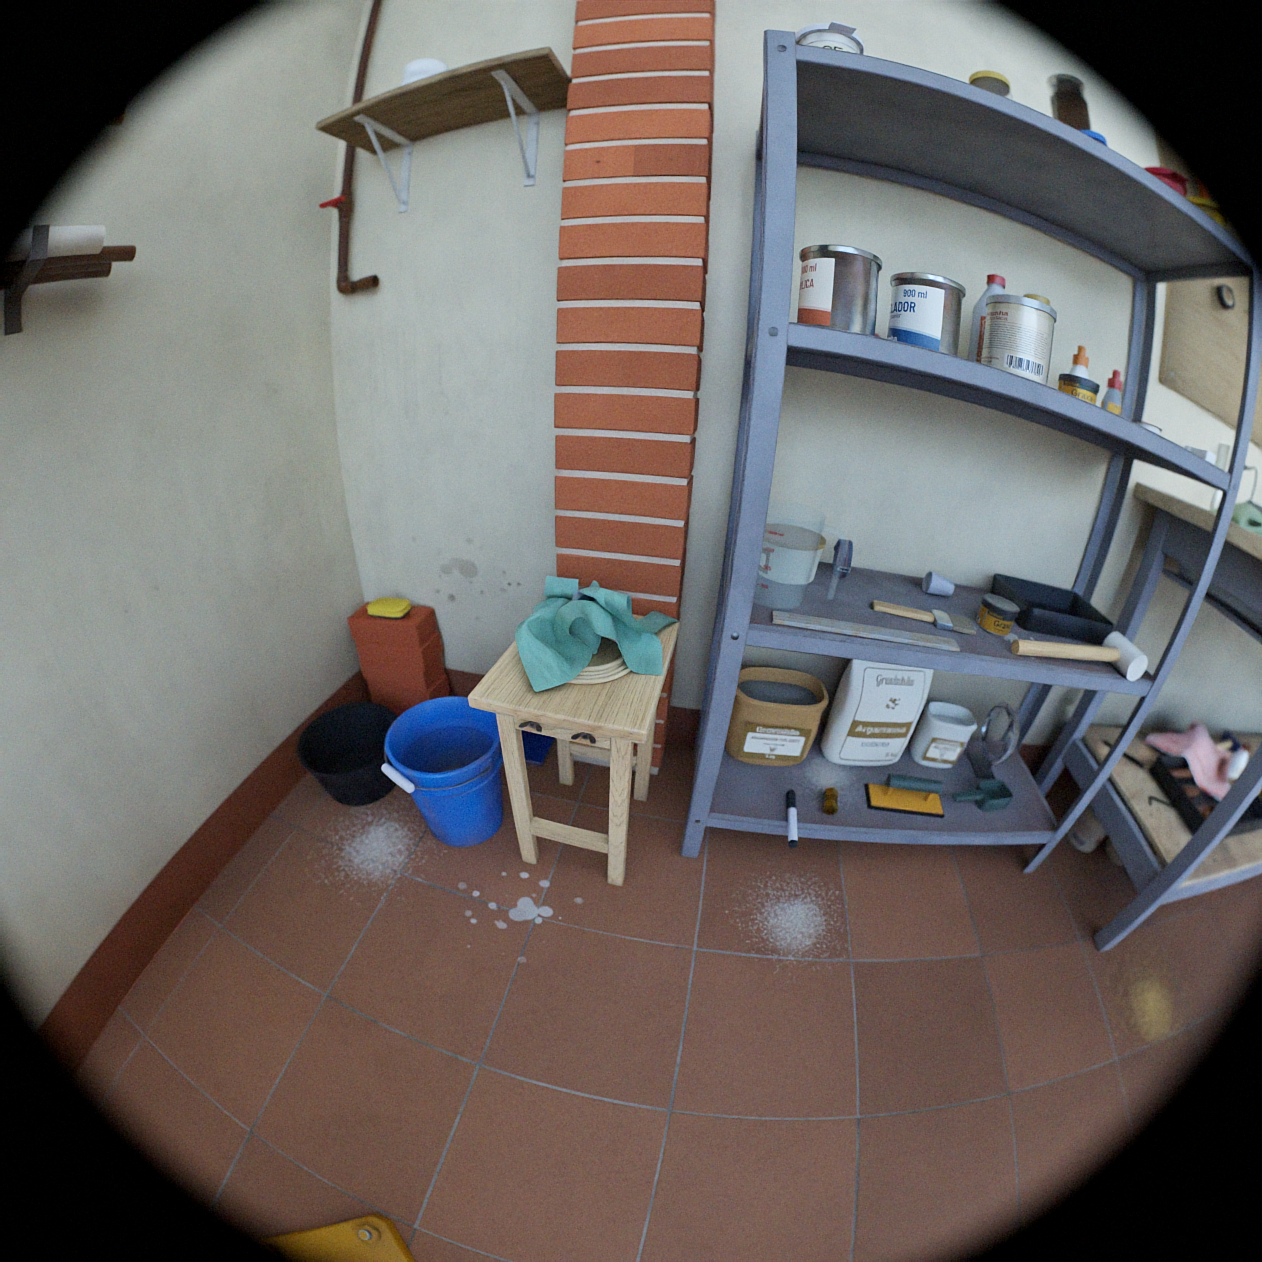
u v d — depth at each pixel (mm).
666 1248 266
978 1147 311
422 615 1110
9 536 283
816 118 424
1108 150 198
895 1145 362
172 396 526
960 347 656
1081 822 806
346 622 1141
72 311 280
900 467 793
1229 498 346
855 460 809
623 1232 290
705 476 887
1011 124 266
